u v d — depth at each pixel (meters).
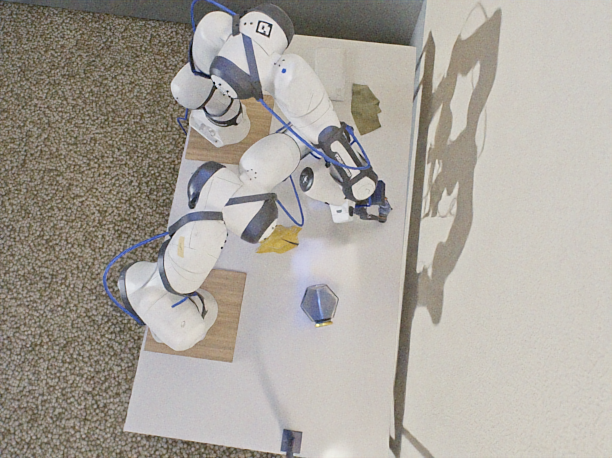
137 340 2.048
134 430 1.283
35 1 2.516
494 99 0.921
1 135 2.335
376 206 1.451
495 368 0.728
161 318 0.976
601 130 0.534
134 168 2.274
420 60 1.911
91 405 1.976
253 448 1.266
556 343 0.563
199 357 1.323
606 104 0.532
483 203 0.896
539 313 0.615
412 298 1.399
